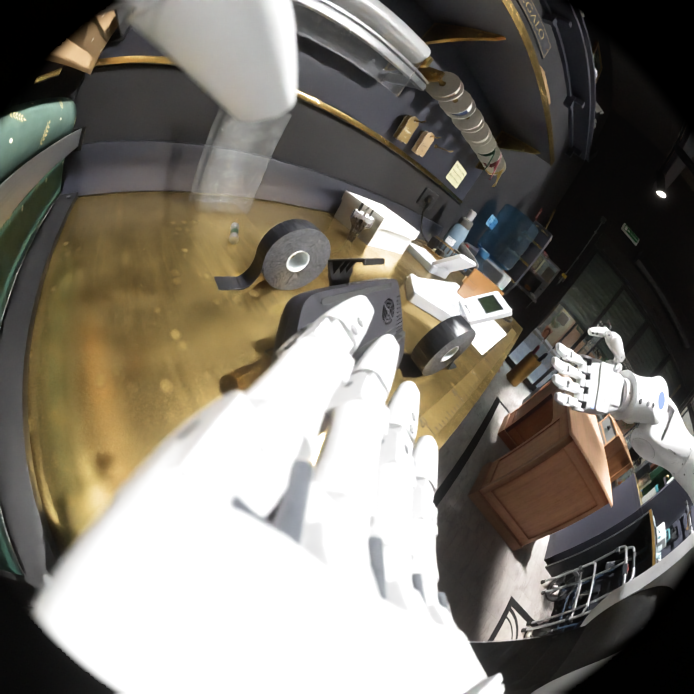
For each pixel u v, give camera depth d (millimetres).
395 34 213
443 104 458
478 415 2073
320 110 422
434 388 318
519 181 1232
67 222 193
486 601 831
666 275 1316
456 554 1044
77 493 78
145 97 197
